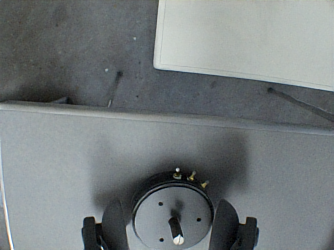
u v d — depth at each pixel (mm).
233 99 933
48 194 170
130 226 181
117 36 846
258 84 931
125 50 859
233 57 194
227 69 195
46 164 165
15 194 167
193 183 166
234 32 190
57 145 164
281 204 191
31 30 808
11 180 165
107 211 150
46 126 160
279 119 968
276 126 179
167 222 162
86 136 164
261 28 191
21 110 157
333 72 205
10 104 157
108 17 830
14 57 820
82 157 167
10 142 160
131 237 183
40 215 172
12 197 168
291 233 199
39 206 171
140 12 837
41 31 813
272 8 189
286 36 195
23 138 160
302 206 194
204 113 932
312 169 188
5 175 164
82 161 168
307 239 203
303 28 195
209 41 190
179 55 190
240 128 174
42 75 845
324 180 192
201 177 179
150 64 877
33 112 158
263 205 189
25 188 167
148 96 899
